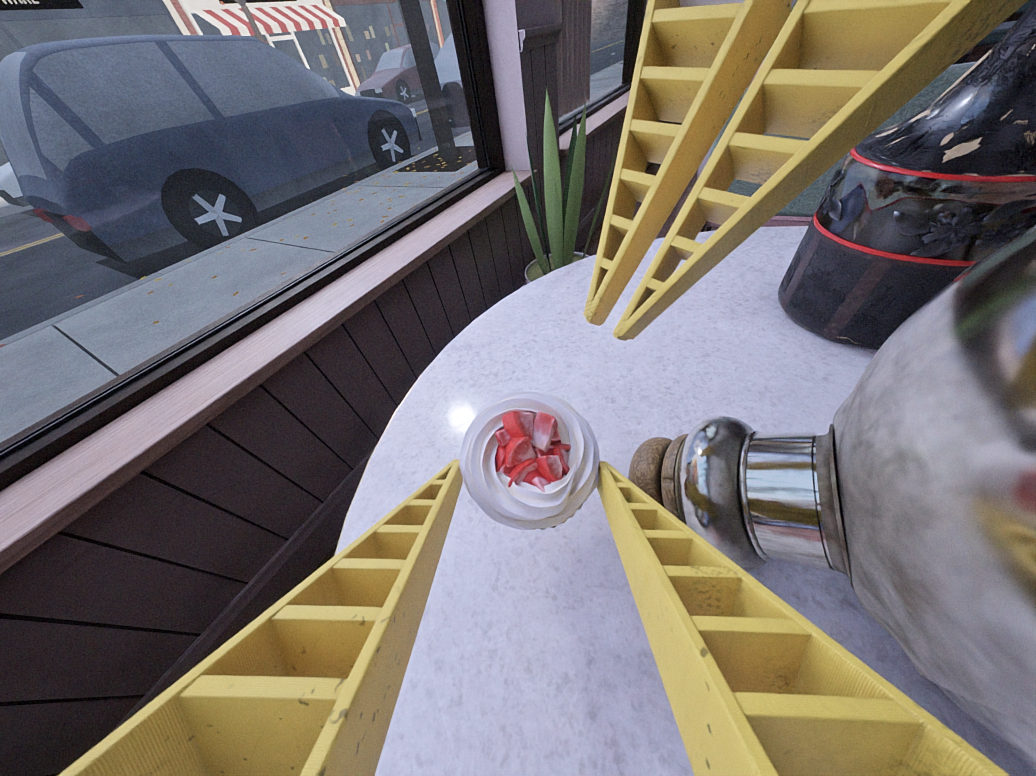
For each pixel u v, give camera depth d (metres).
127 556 0.580
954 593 0.067
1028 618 0.056
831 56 0.092
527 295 0.374
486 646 0.161
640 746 0.132
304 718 0.059
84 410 0.595
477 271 1.220
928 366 0.077
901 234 0.199
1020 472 0.057
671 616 0.076
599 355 0.290
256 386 0.649
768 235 0.387
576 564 0.179
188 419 0.571
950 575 0.068
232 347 0.713
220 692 0.059
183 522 0.637
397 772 0.137
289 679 0.060
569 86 1.418
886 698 0.059
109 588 0.572
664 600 0.079
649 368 0.270
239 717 0.059
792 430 0.215
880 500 0.084
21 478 0.528
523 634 0.162
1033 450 0.055
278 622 0.073
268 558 0.814
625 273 0.129
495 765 0.134
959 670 0.072
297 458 0.804
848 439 0.102
